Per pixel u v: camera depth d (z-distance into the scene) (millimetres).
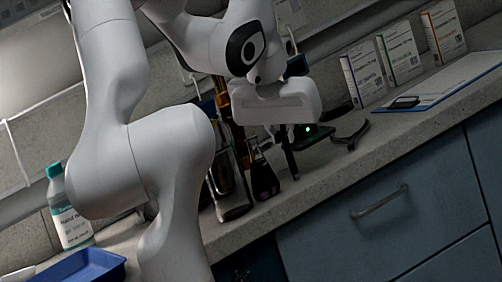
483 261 2899
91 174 2057
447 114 2827
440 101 2892
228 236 2648
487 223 2904
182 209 2071
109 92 2087
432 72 3199
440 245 2857
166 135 2050
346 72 3157
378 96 3176
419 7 3452
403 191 2776
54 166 2951
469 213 2881
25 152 3048
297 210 2703
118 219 3160
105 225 3150
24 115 3046
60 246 3114
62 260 2852
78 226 2957
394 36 3207
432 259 2851
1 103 3059
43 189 3104
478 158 2885
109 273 2608
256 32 2585
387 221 2806
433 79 3104
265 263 2703
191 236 2091
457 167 2866
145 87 2140
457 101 2837
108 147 2062
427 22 3214
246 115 2764
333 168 2756
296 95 2678
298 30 3296
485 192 2895
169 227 2067
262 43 2605
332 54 3362
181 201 2067
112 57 2100
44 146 3064
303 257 2735
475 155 2881
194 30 2617
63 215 2947
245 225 2661
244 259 2686
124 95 2107
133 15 2159
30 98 3084
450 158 2858
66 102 3080
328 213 2753
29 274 2964
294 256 2727
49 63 3098
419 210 2834
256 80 2664
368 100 3163
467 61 3127
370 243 2793
